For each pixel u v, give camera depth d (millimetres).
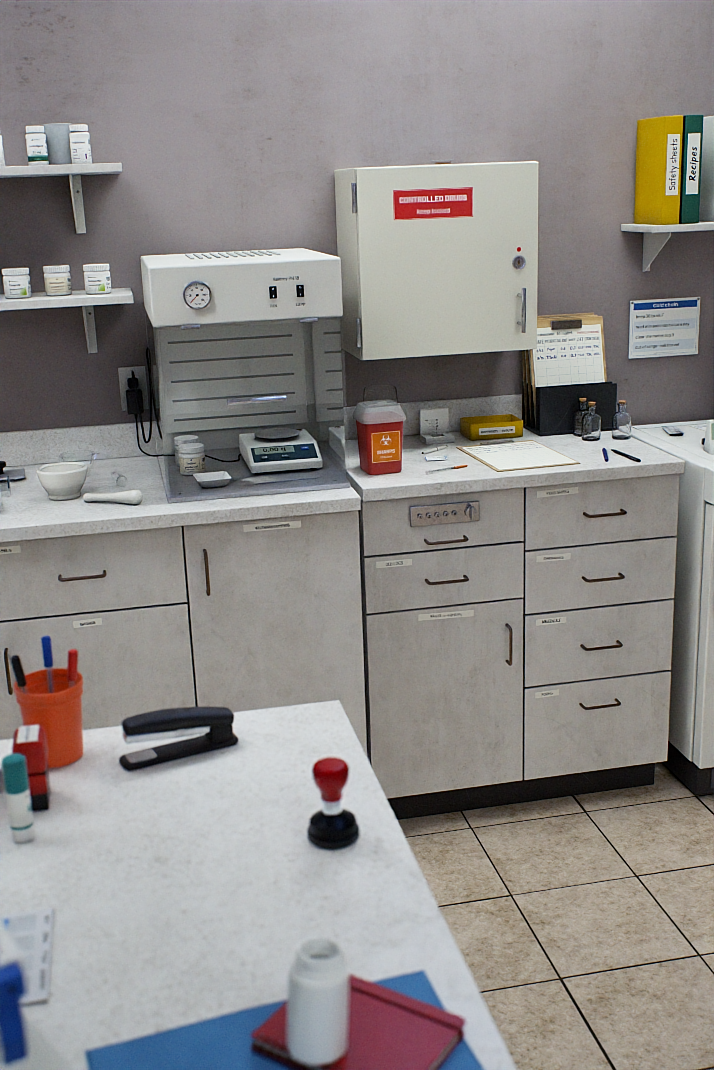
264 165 3035
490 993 2420
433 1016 973
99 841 1281
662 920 2635
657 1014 2341
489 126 3122
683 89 3198
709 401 3464
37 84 2879
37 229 2968
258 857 1238
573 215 3232
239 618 2706
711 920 2628
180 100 2953
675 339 3382
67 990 1042
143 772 1430
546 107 3138
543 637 2954
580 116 3162
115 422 3137
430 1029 957
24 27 2839
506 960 2521
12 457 3091
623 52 3139
